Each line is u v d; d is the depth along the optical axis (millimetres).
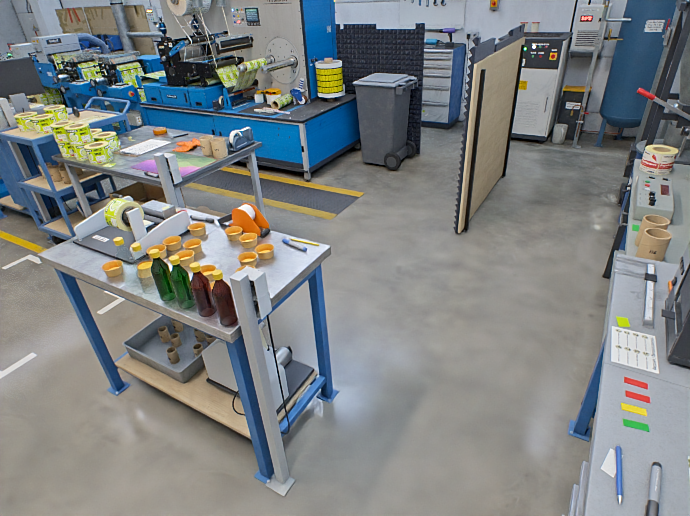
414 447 1956
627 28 4453
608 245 3291
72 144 2853
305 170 4522
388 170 4795
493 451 1921
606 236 3402
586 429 1935
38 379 2416
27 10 9867
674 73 2728
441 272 3098
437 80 5690
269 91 4807
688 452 918
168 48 4765
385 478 1841
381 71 4855
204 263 1739
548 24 5205
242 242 1811
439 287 2950
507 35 5121
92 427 2130
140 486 1863
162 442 2040
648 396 1042
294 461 1926
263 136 4601
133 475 1907
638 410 1009
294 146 4458
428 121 6019
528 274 3027
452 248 3363
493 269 3098
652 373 1100
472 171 3320
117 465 1952
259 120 4508
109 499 1822
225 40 4497
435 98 5816
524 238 3437
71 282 1957
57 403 2266
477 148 3366
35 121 3042
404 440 1988
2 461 1997
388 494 1783
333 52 5001
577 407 2092
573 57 5240
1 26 10085
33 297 3082
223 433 2065
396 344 2511
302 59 4609
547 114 5066
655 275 1421
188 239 1913
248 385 1569
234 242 1871
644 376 1093
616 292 1380
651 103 3497
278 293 1557
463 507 1725
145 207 2039
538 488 1774
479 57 2922
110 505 1800
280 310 2825
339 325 2674
